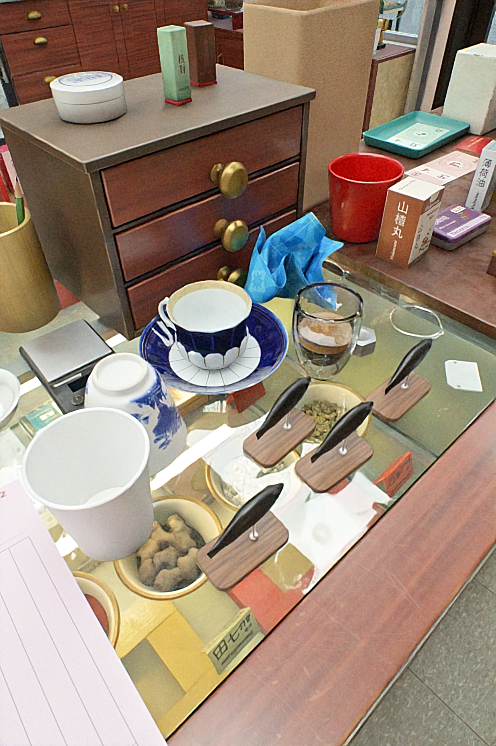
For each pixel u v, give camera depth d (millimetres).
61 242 528
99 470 376
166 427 399
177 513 585
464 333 575
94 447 361
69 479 360
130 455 363
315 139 672
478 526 372
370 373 731
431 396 663
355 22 614
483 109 927
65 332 515
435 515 379
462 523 374
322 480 397
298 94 508
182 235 500
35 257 510
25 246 493
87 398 379
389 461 802
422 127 982
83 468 367
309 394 711
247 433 647
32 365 485
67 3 3054
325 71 619
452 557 355
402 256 618
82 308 2159
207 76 530
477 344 570
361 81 678
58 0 3014
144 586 522
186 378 481
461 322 571
